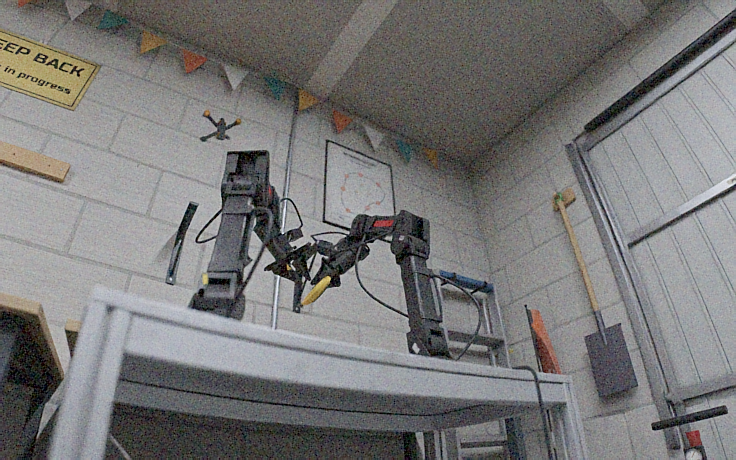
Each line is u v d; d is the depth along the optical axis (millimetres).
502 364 1908
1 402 865
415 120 2458
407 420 905
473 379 579
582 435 672
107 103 1514
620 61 1948
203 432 1135
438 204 2407
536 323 1680
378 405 787
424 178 2463
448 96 2309
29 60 1381
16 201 1136
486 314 2080
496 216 2457
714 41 1536
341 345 474
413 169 2447
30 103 1313
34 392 880
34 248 1109
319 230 1809
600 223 1801
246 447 1179
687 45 1627
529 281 2100
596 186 1876
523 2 1821
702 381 1272
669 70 1680
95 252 1221
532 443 1759
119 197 1362
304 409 776
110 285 1201
